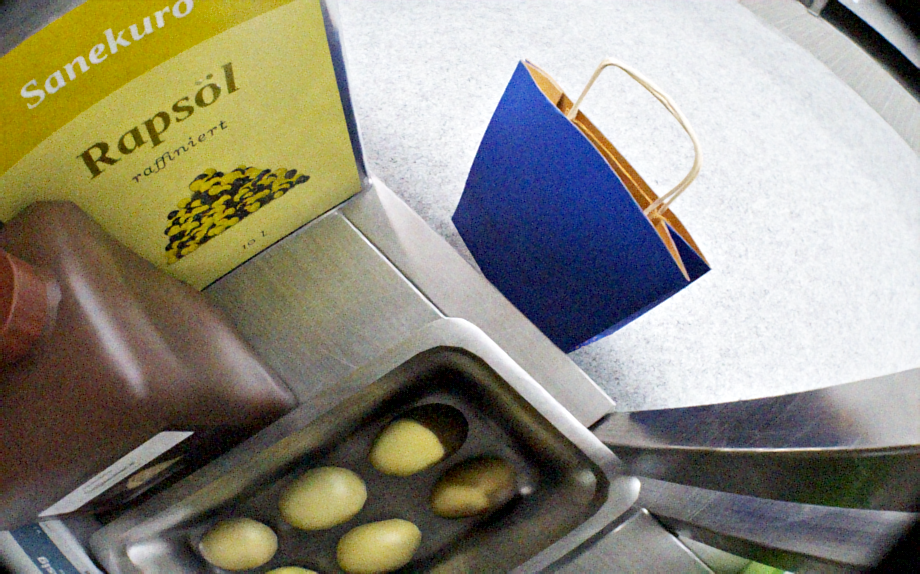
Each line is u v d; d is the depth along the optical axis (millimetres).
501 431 356
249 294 394
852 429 100
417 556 318
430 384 364
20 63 119
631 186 338
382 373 277
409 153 681
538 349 385
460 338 285
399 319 390
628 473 256
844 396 120
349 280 401
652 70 772
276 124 276
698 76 777
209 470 251
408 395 357
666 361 581
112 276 177
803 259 641
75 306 151
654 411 287
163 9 150
